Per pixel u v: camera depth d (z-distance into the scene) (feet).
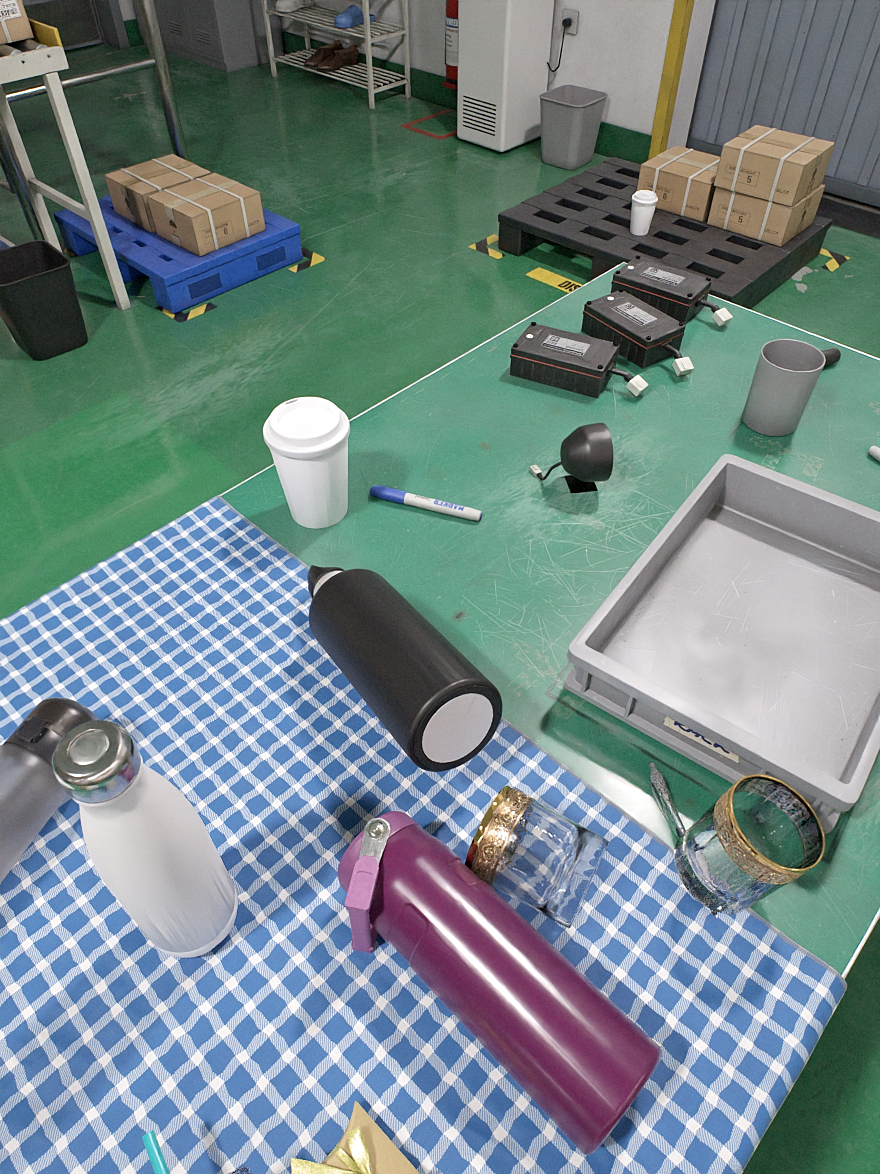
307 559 2.926
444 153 12.687
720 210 9.583
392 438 3.421
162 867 1.606
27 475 7.253
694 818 2.229
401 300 9.445
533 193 11.593
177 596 2.799
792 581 2.808
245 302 9.422
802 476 3.241
